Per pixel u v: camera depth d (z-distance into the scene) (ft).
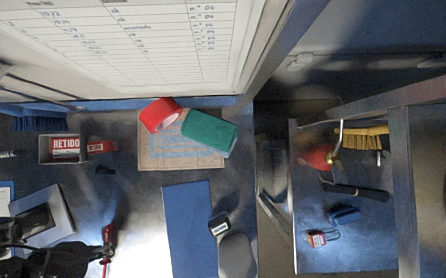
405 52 2.354
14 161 2.023
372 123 2.058
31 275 1.201
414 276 0.792
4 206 1.982
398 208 0.861
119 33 0.589
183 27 0.571
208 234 1.980
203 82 1.103
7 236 1.548
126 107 2.058
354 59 2.461
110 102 2.060
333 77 3.159
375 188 2.021
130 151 2.033
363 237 1.993
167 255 1.977
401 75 3.164
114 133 2.042
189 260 1.967
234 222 1.997
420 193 0.788
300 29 0.676
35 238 1.937
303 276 4.689
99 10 0.485
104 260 1.892
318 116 1.529
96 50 0.687
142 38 0.622
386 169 2.032
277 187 3.542
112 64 0.811
